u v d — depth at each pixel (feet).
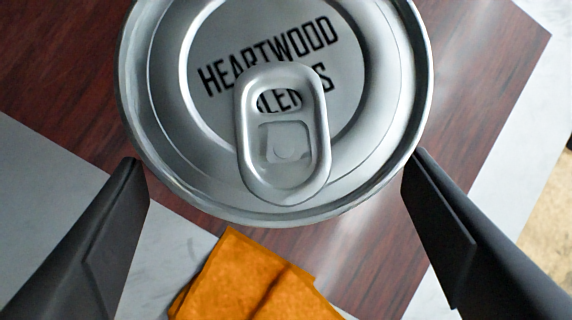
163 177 0.300
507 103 1.460
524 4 1.489
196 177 0.310
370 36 0.333
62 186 1.127
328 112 0.324
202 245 1.211
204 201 0.312
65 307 0.203
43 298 0.196
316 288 1.285
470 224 0.246
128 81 0.323
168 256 1.189
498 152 1.453
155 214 1.182
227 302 1.194
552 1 1.518
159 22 0.326
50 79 1.121
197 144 0.312
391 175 0.310
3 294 1.090
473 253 0.238
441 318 1.390
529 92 1.488
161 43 0.323
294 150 0.315
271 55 0.329
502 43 1.459
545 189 5.059
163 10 0.329
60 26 1.129
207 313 1.180
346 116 0.324
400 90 0.329
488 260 0.224
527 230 4.988
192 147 0.312
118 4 1.164
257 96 0.321
